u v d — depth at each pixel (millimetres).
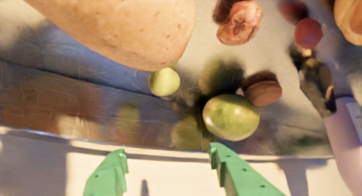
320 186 453
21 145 171
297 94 259
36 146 180
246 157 275
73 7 66
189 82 210
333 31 158
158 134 207
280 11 139
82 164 200
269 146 303
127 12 74
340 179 551
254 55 182
